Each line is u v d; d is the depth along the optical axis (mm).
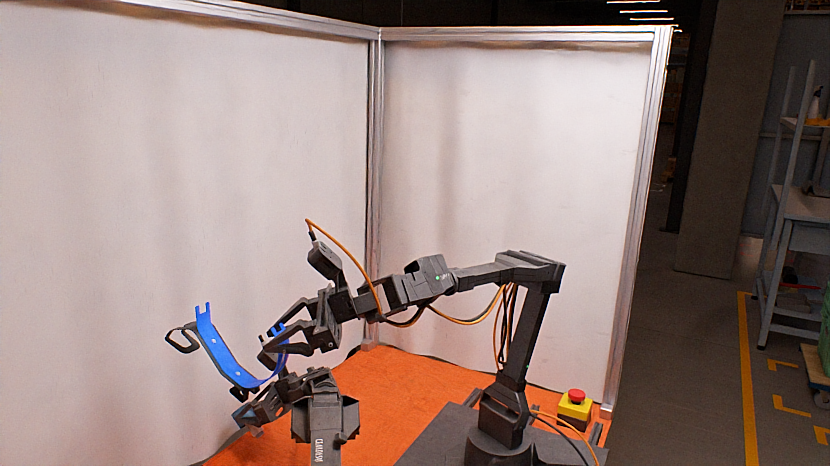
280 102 1236
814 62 3104
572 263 1409
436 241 1578
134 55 920
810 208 3484
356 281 1646
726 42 4523
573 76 1312
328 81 1372
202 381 1149
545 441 1159
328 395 998
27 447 849
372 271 1641
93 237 899
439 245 1576
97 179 888
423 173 1542
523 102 1377
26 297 820
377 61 1482
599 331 1419
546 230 1420
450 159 1494
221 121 1103
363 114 1531
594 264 1389
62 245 864
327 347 800
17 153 781
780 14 4321
